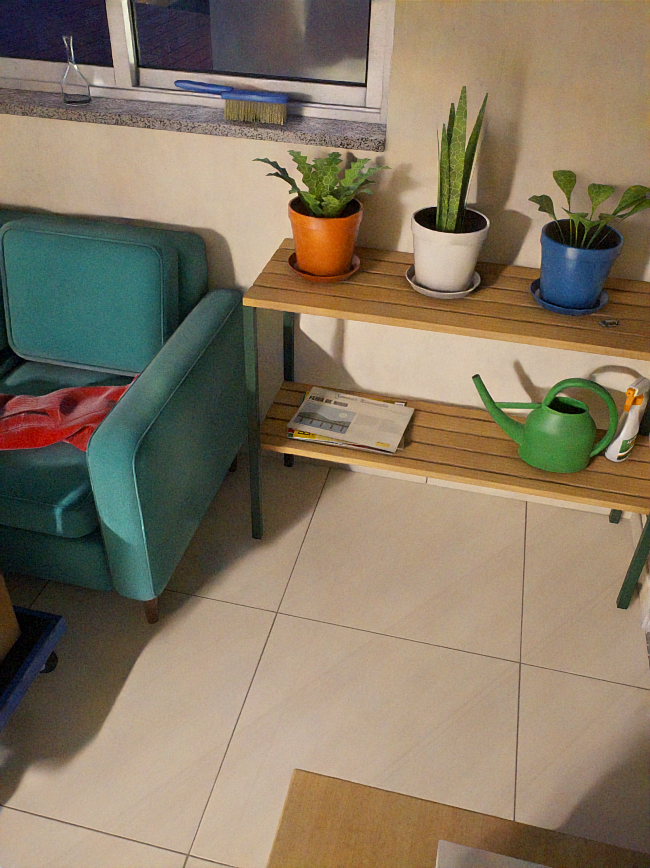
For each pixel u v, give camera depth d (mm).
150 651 1830
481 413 2097
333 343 2136
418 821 626
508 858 557
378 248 1943
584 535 2186
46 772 1585
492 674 1805
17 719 1679
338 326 2101
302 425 2003
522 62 1628
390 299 1710
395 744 1656
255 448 1945
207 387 1814
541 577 2053
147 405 1602
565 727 1700
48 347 1964
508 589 2016
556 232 1704
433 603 1971
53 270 1865
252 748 1639
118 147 1948
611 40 1568
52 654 1730
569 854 609
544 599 1992
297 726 1683
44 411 1779
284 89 1918
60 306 1912
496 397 2116
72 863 1445
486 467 1911
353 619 1923
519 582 2037
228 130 1833
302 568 2055
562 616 1949
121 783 1571
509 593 2005
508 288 1771
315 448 1953
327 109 1883
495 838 617
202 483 1895
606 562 2104
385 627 1906
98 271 1842
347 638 1876
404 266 1849
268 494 2288
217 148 1889
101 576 1756
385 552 2111
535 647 1870
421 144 1772
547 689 1777
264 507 2242
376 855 604
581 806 1559
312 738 1662
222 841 1484
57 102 1941
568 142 1698
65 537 1716
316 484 2330
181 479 1748
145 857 1457
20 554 1777
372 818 627
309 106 1897
